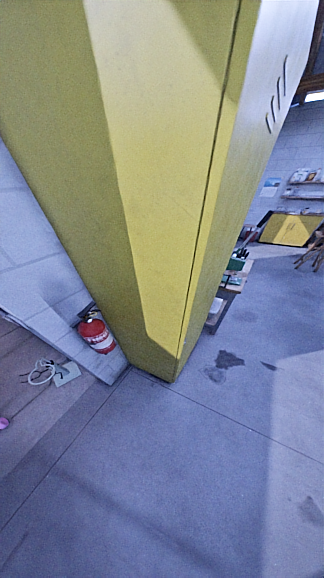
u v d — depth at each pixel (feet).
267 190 12.079
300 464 3.161
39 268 1.583
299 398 4.113
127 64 0.595
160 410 3.911
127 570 2.309
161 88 0.602
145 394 4.204
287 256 11.709
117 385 4.391
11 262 1.373
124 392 4.245
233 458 3.232
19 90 0.806
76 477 3.033
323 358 5.030
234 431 3.579
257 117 0.799
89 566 2.334
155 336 2.409
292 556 2.390
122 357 4.244
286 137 9.928
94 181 0.993
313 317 6.525
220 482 2.977
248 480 2.995
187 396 4.161
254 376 4.578
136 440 3.461
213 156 0.684
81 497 2.842
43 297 1.740
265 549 2.436
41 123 0.876
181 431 3.582
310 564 2.340
